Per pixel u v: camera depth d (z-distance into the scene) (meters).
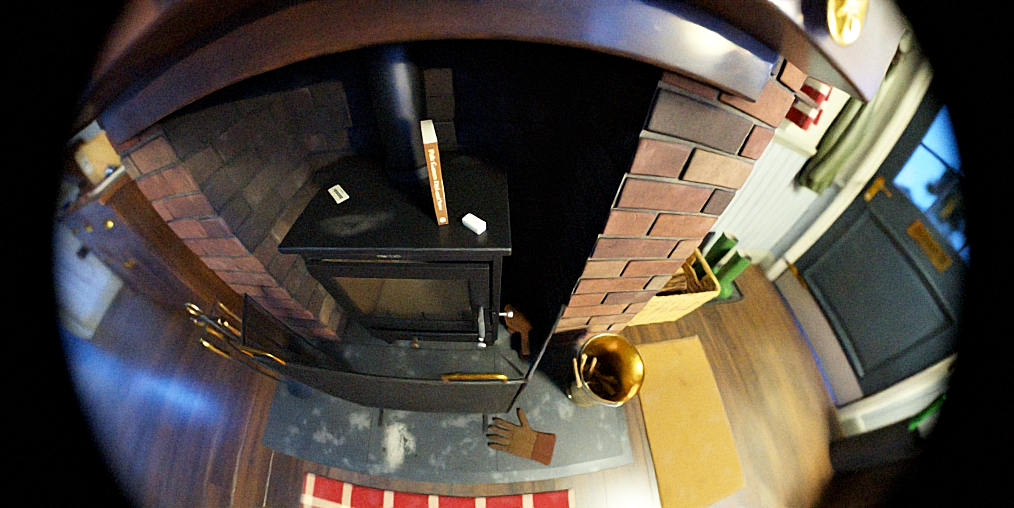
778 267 1.243
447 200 0.539
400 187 0.566
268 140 0.498
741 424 0.724
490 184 0.591
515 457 0.695
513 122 0.677
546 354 0.961
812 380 0.795
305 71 0.479
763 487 0.514
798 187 0.891
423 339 0.814
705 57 0.199
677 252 0.539
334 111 0.585
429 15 0.177
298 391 0.723
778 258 1.256
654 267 0.582
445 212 0.465
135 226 0.334
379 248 0.434
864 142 0.557
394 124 0.475
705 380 0.877
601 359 0.859
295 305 0.662
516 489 0.630
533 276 1.224
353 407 0.744
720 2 0.119
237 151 0.397
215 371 0.683
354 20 0.167
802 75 0.202
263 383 0.724
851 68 0.084
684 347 0.992
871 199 0.571
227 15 0.111
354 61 0.492
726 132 0.303
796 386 0.793
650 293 0.688
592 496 0.610
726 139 0.312
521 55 0.532
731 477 0.578
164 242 0.462
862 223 0.640
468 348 0.958
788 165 0.794
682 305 0.935
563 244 0.746
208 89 0.163
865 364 0.541
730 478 0.576
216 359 0.720
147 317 0.697
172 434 0.411
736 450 0.648
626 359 0.753
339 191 0.538
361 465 0.614
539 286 1.127
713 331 1.052
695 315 1.118
